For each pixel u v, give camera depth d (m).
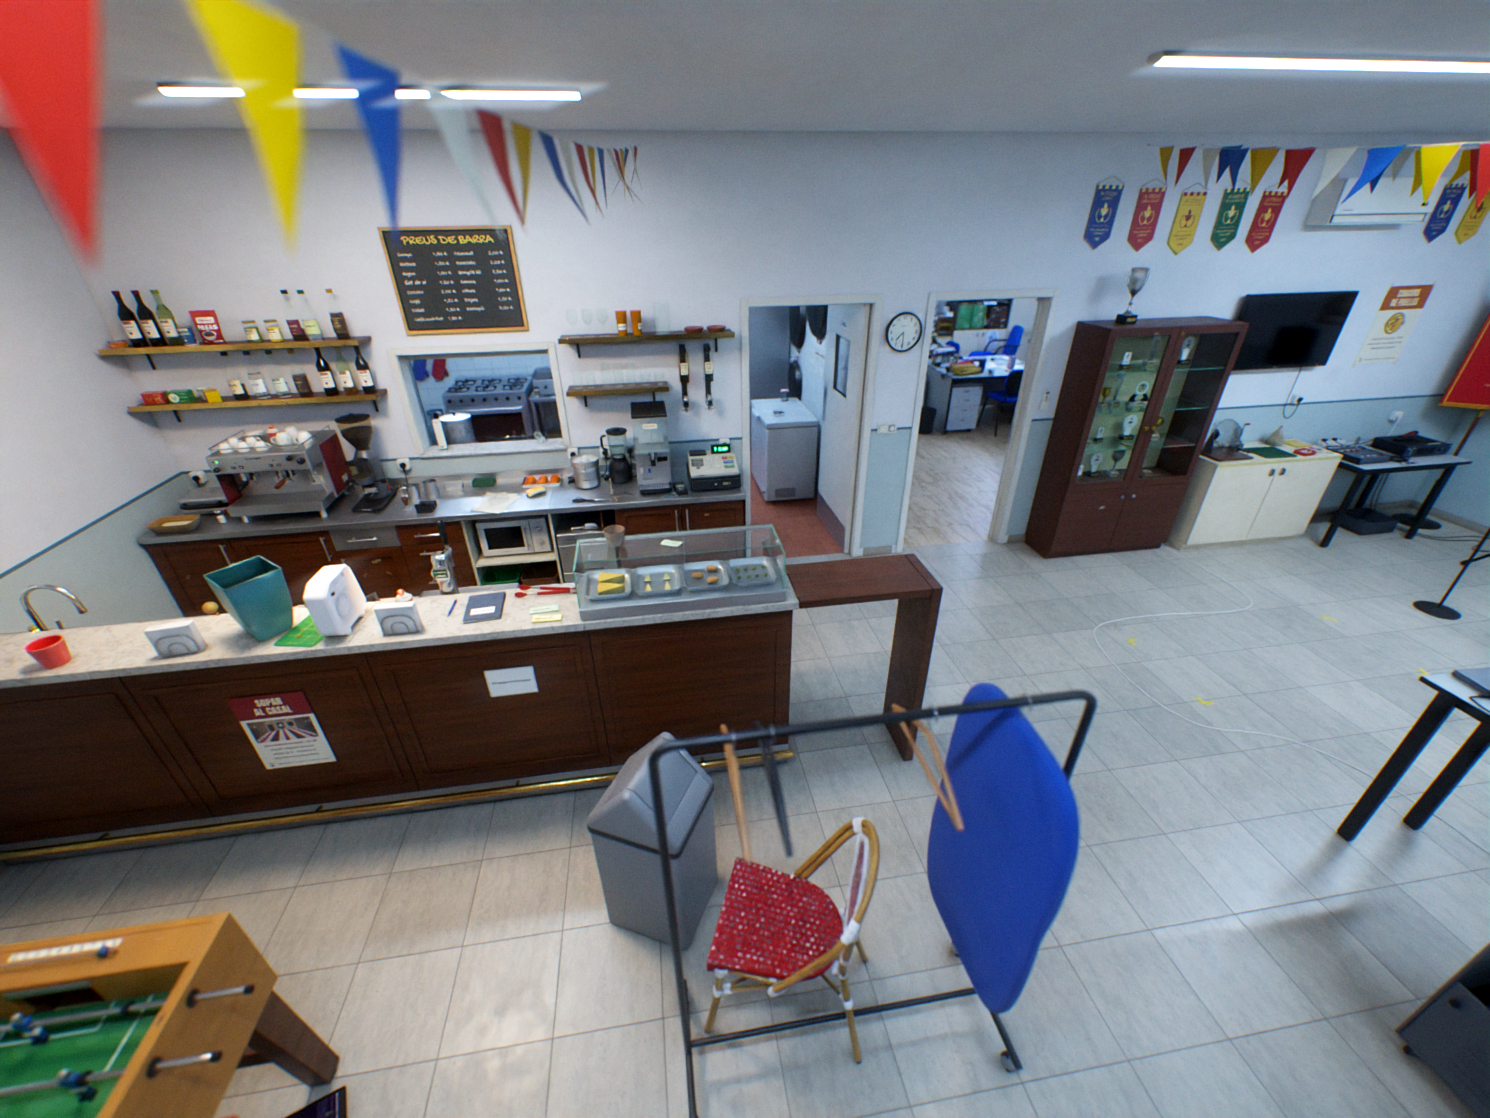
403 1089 2.113
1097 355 4.455
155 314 3.713
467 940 2.548
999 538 5.506
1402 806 3.058
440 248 3.760
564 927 2.589
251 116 0.559
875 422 4.783
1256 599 4.696
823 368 6.019
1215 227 4.437
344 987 2.397
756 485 6.811
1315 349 4.971
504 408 7.013
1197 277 4.608
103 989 1.613
